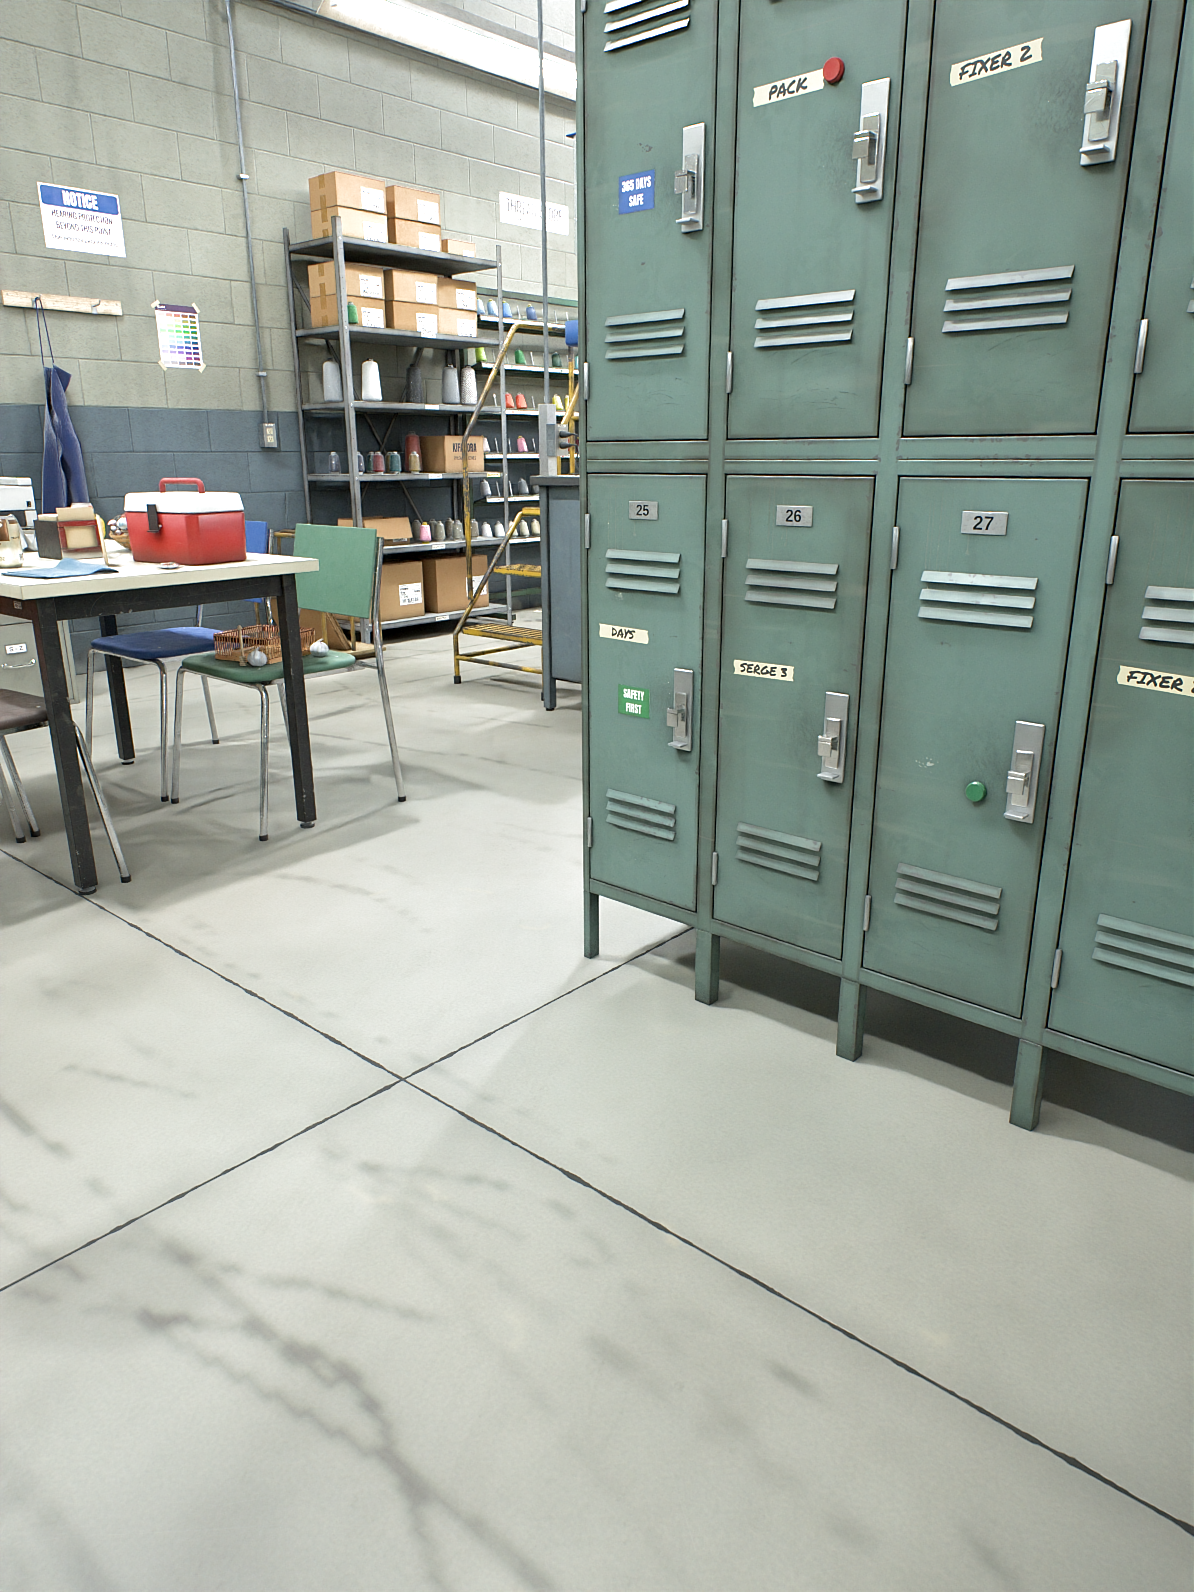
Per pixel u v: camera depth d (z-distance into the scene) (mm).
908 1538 1049
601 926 2409
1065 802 1520
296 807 3049
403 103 5908
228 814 3175
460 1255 1423
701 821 1968
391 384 6207
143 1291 1364
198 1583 1011
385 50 5766
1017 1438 1154
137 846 2919
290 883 2661
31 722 2467
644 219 1757
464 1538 1051
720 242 1676
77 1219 1494
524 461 6992
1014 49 1346
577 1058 1884
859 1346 1274
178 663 5487
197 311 5292
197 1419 1183
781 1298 1347
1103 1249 1427
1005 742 1558
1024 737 1532
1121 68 1272
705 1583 1008
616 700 2038
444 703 4573
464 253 6010
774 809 1854
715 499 1790
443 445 6104
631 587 1942
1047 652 1489
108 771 3615
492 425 6824
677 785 1986
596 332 1873
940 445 1522
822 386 1619
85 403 4991
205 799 3315
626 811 2079
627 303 1816
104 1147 1649
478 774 3557
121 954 2287
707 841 1970
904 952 1749
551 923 2426
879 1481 1107
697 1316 1320
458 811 3190
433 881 2668
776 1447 1146
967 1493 1094
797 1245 1437
